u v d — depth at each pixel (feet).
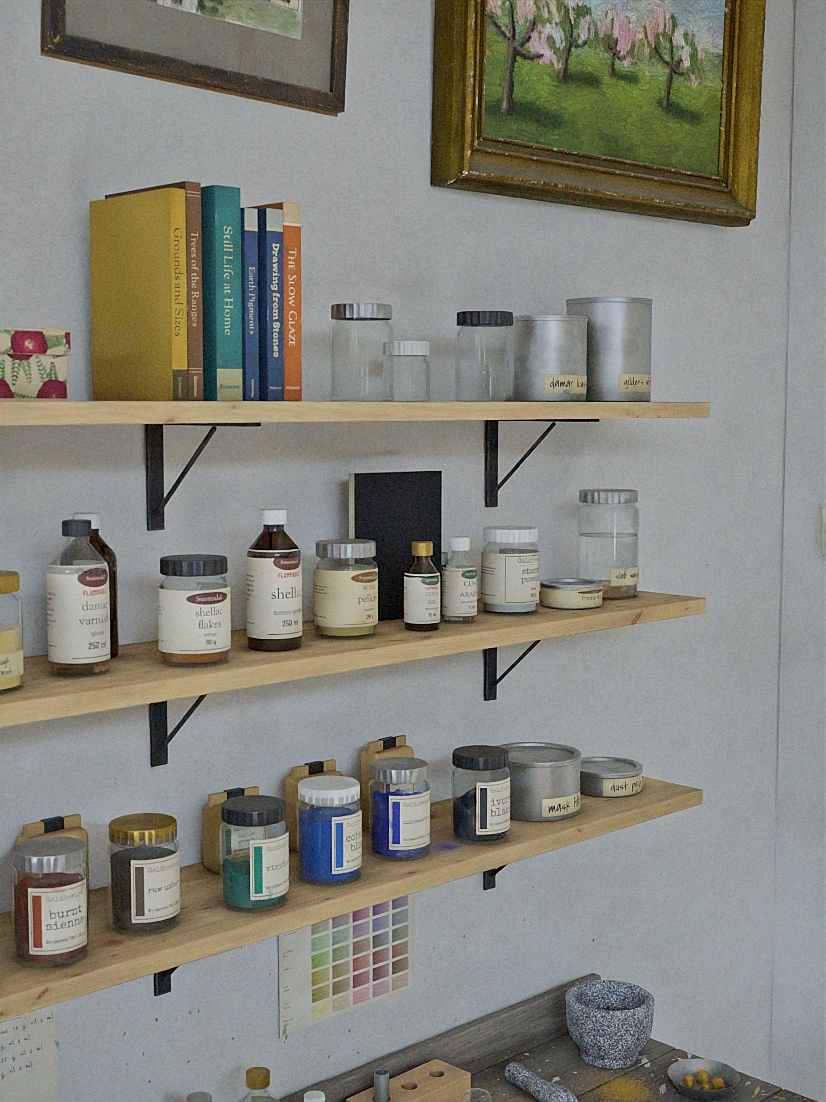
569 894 7.690
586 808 6.838
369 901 5.709
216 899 5.583
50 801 5.565
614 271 7.608
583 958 7.807
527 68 6.928
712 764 8.495
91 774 5.679
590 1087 6.953
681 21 7.673
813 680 8.748
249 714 6.182
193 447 5.897
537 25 6.946
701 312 8.136
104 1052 5.802
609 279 7.585
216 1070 6.186
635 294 7.736
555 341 6.500
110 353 5.335
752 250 8.429
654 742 8.106
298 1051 6.490
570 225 7.352
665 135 7.674
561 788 6.626
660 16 7.553
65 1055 5.682
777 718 8.932
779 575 8.843
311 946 6.484
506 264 7.058
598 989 7.413
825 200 8.495
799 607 8.783
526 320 6.516
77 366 5.517
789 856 8.937
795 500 8.756
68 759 5.606
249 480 6.099
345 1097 6.521
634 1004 7.349
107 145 5.544
